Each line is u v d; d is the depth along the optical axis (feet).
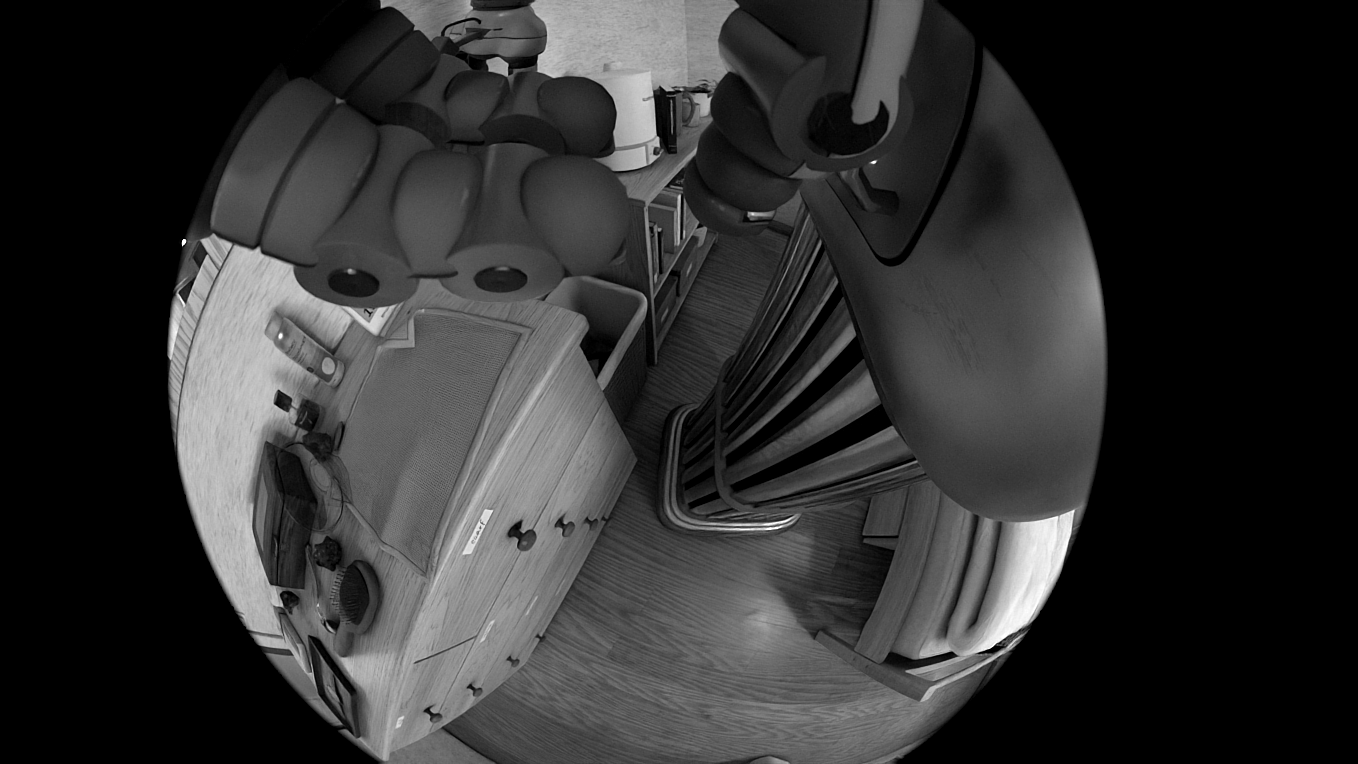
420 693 0.450
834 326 0.530
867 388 0.422
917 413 0.196
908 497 2.146
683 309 4.674
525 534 1.010
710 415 1.938
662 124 2.295
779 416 0.982
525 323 0.968
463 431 0.794
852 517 2.910
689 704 1.926
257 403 0.558
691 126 2.730
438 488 0.711
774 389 0.888
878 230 0.205
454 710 0.719
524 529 1.159
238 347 0.394
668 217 2.881
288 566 0.361
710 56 2.913
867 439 0.452
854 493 0.748
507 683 2.098
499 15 0.297
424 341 0.982
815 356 0.620
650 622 2.638
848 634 2.058
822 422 0.586
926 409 0.180
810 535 2.924
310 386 0.954
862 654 1.268
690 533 2.782
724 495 1.439
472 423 0.804
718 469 1.509
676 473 2.841
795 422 0.720
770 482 0.942
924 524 1.665
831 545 2.795
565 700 2.011
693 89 2.645
